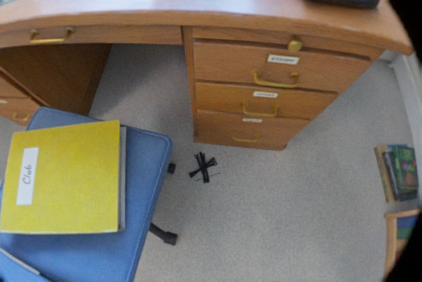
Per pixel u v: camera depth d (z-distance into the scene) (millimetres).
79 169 473
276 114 641
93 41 456
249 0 321
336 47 361
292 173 952
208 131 839
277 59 417
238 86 529
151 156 535
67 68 905
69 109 956
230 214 903
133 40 444
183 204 927
